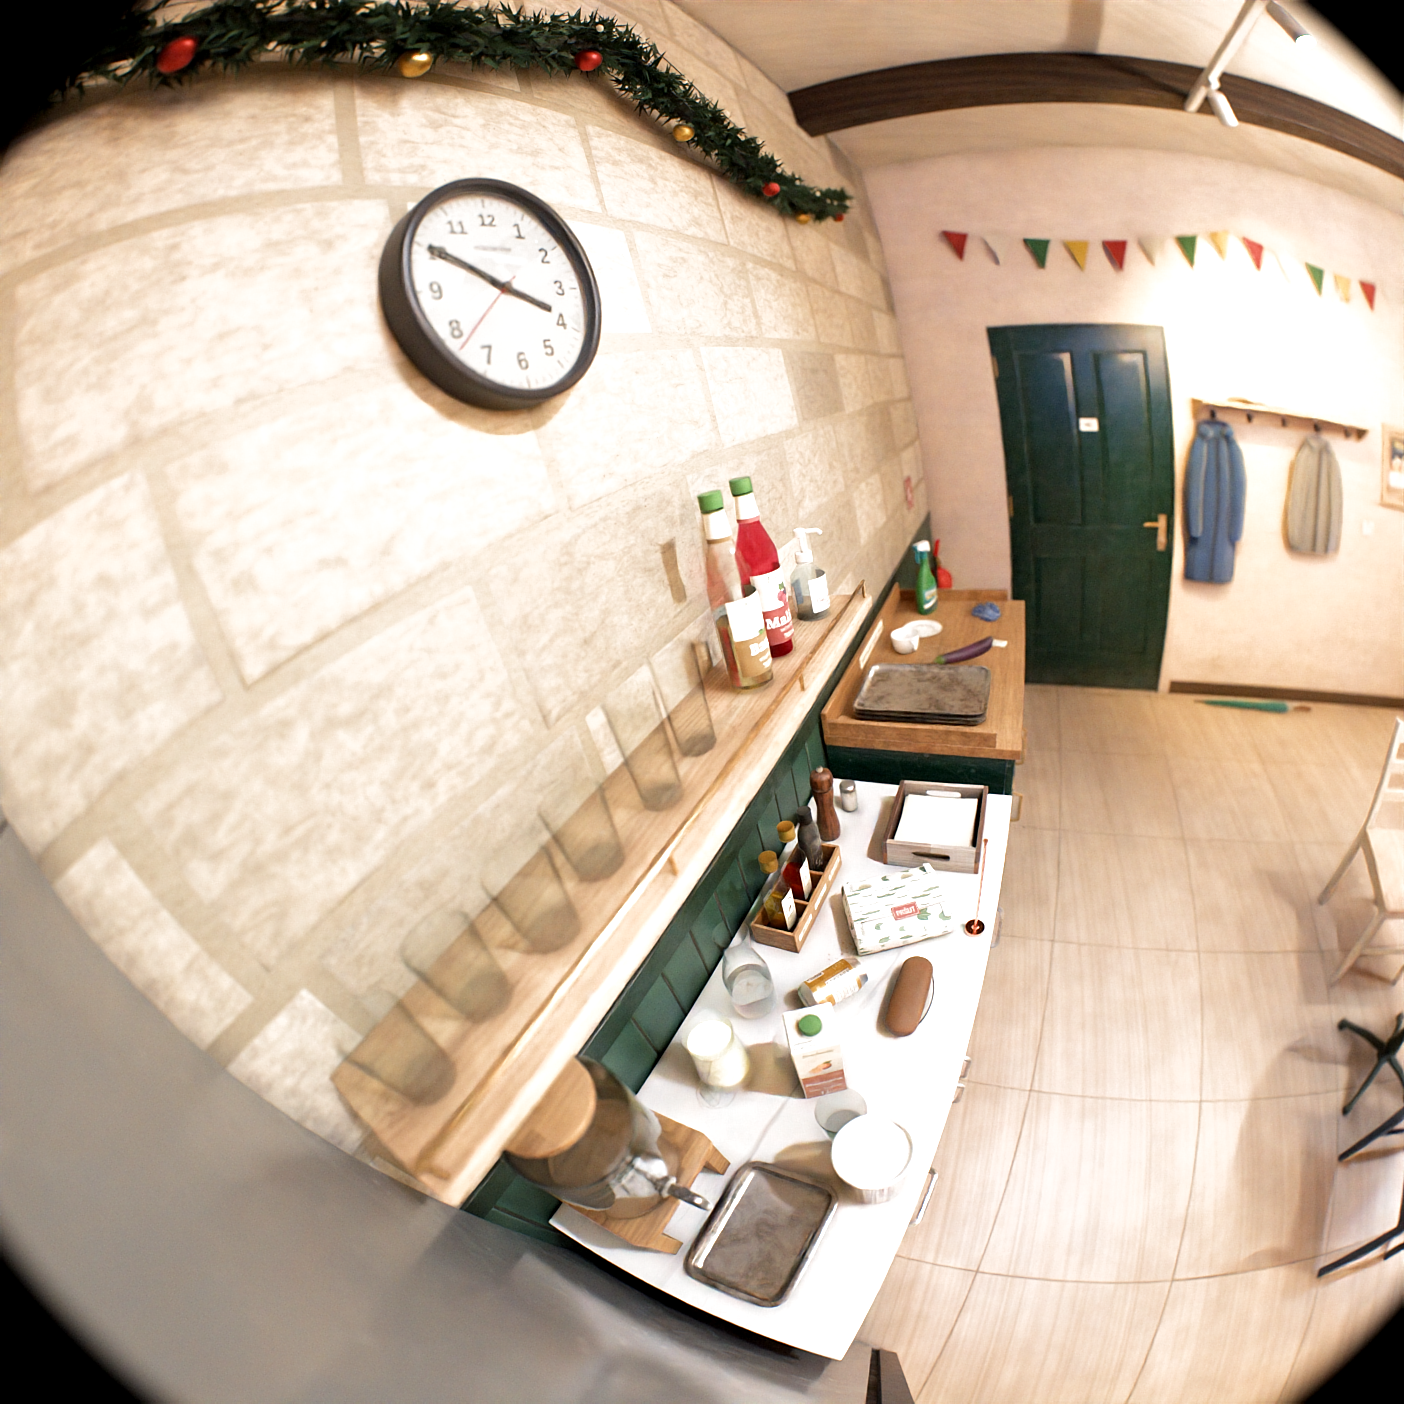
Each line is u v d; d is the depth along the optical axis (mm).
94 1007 142
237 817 341
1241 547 2064
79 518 199
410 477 468
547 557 638
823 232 1460
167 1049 202
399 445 451
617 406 719
